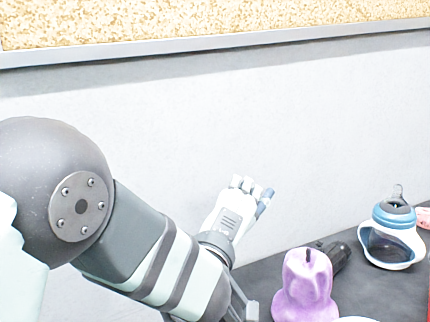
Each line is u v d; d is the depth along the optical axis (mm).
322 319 563
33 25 493
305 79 726
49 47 509
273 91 703
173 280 316
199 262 345
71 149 216
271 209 793
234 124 688
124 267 267
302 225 848
